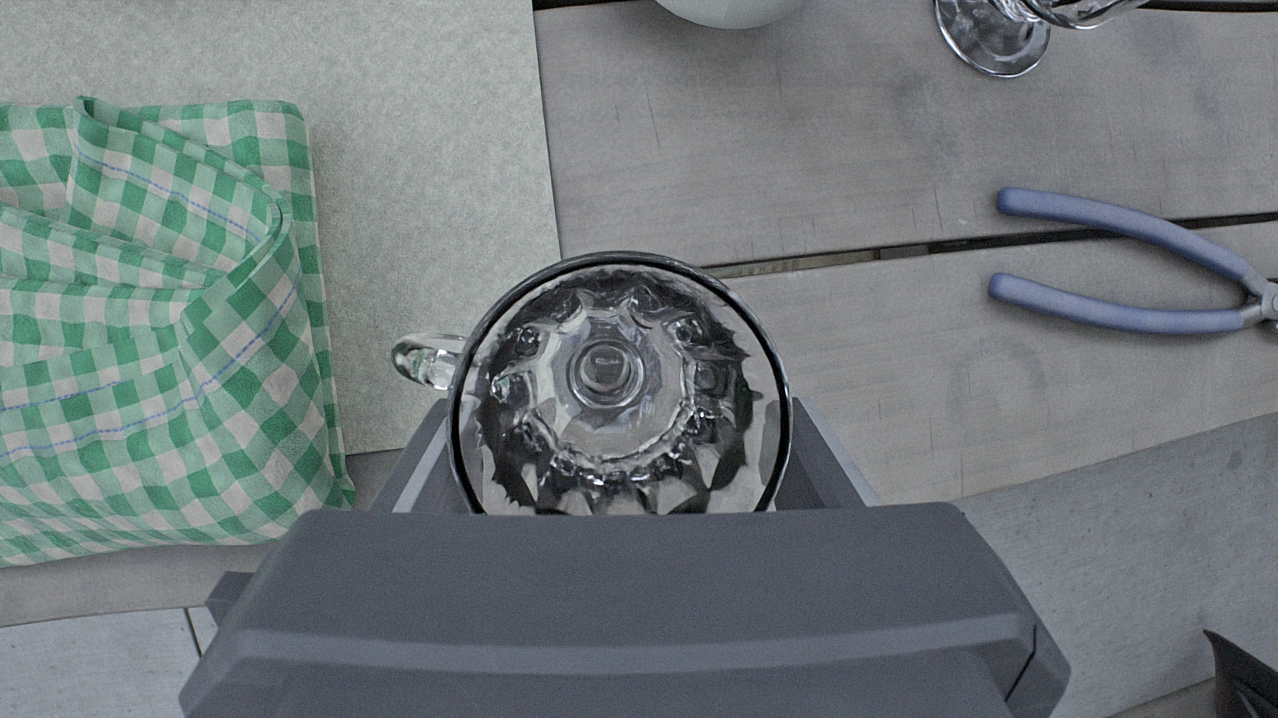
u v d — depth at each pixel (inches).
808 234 10.52
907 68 10.48
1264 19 11.38
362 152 9.47
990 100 10.72
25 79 8.58
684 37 10.00
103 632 41.06
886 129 10.53
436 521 3.12
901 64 10.46
